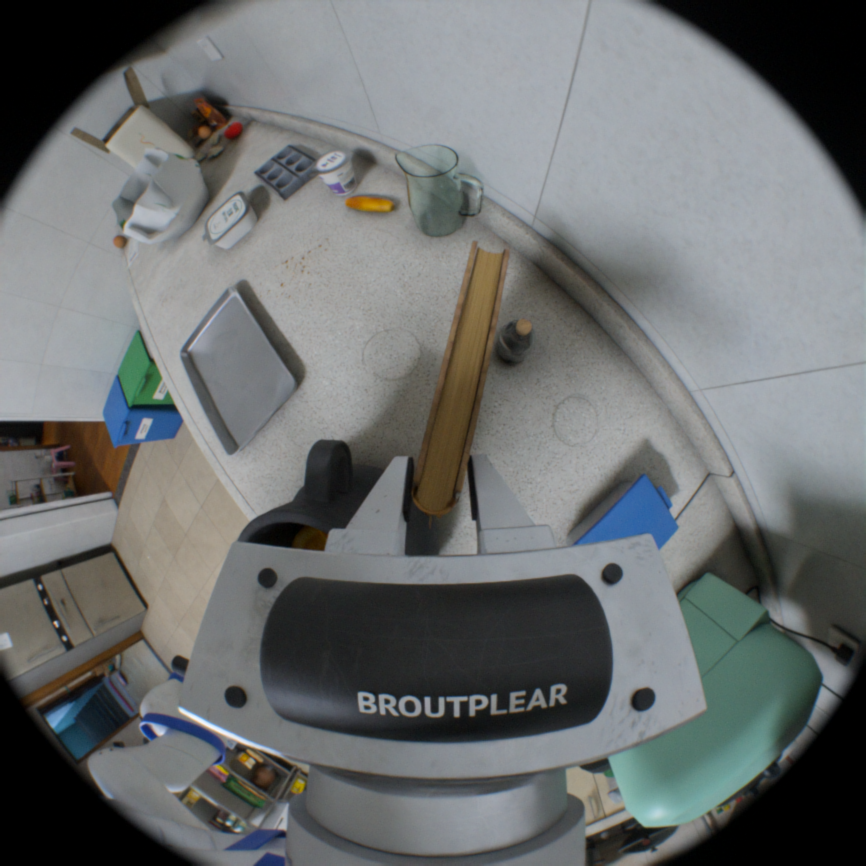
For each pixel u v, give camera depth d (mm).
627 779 137
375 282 390
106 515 1411
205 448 432
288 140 408
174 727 180
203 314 430
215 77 242
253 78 240
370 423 395
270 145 414
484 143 229
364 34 113
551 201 250
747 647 159
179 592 1452
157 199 294
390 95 215
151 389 1011
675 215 144
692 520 342
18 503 832
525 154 209
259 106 361
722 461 290
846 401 72
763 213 72
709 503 337
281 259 408
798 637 198
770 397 168
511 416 374
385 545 95
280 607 50
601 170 165
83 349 712
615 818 348
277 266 409
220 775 891
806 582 174
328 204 397
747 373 185
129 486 1492
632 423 354
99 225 442
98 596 1116
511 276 368
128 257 478
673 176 115
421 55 132
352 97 244
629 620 55
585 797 568
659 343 293
